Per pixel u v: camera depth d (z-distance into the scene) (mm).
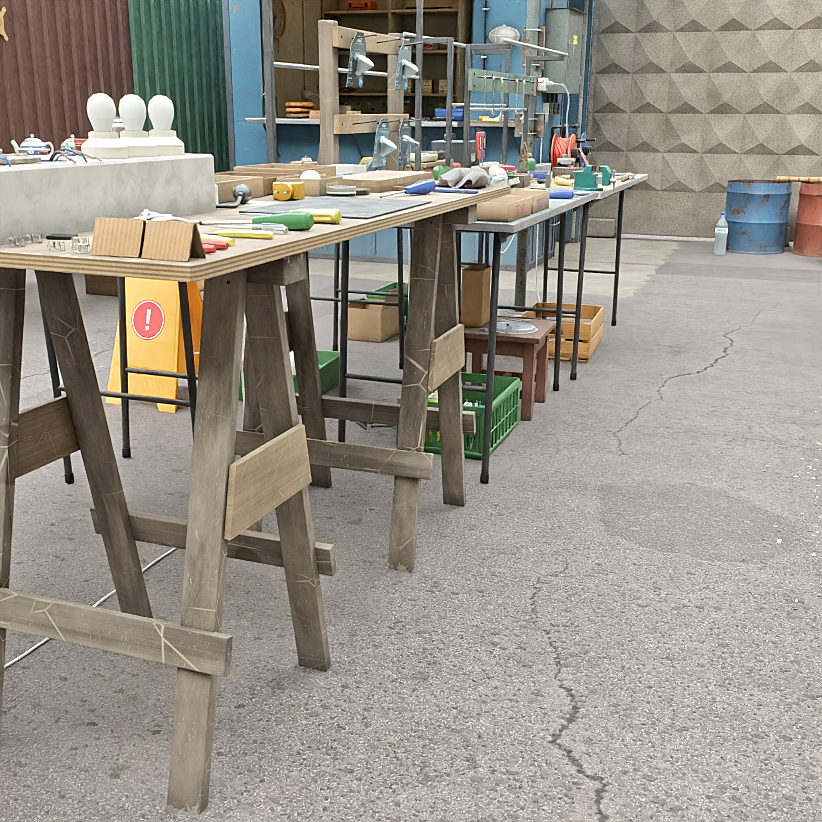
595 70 8330
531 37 5040
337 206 1962
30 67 6096
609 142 8415
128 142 1725
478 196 2332
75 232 1528
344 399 2773
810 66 7787
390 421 2749
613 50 8224
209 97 7902
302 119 6763
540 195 2987
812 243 7602
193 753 1565
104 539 2011
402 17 8353
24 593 1657
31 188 1432
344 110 7856
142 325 3640
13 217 1405
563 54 4780
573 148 6620
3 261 1334
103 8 6659
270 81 2737
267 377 1678
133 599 2065
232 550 1922
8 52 5895
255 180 2150
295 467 1704
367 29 8492
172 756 1578
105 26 6695
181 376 3005
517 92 4629
